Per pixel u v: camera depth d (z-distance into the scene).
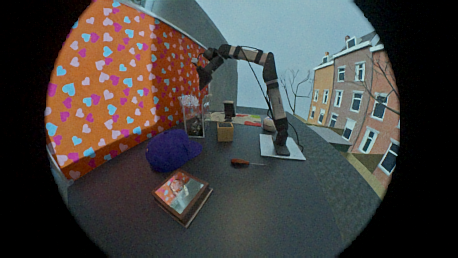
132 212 0.127
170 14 0.438
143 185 0.217
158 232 0.107
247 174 0.304
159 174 0.276
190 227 0.136
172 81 0.648
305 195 0.186
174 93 0.693
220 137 0.519
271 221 0.144
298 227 0.110
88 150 0.176
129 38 0.261
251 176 0.294
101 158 0.232
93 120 0.204
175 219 0.142
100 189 0.134
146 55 0.394
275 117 0.408
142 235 0.086
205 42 1.178
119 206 0.124
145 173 0.265
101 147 0.238
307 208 0.147
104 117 0.253
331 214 0.099
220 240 0.114
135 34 0.279
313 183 0.216
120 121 0.334
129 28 0.234
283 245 0.083
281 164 0.336
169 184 0.205
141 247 0.061
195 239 0.112
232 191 0.241
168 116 0.669
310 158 1.419
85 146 0.165
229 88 2.706
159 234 0.103
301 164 0.317
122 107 0.337
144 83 0.437
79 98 0.134
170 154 0.290
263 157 0.390
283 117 0.390
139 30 0.288
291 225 0.121
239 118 0.953
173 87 0.671
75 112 0.125
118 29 0.188
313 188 0.199
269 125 0.635
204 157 0.393
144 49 0.367
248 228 0.137
